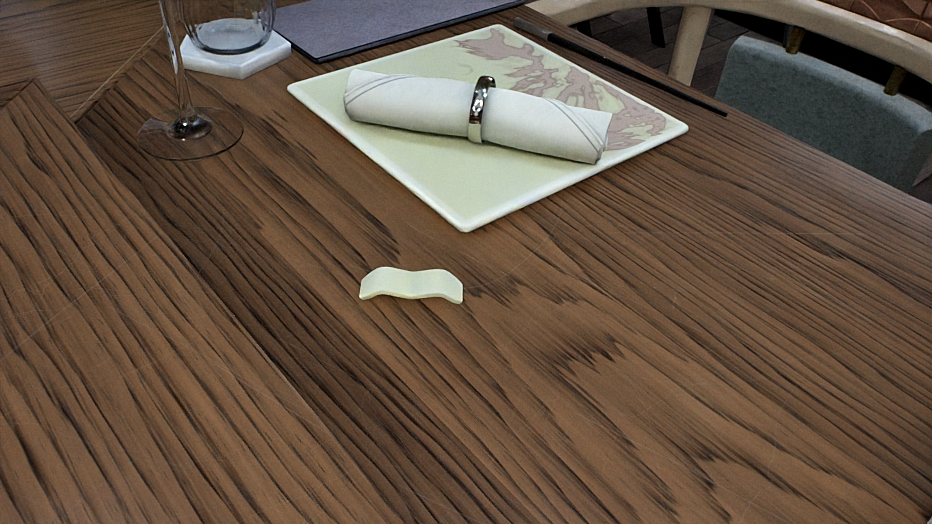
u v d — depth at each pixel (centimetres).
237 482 28.2
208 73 61.1
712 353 40.6
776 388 39.0
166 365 32.2
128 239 38.3
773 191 52.5
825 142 104.8
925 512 33.9
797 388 39.0
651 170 53.7
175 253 37.6
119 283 35.8
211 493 27.8
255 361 32.6
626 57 67.3
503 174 50.1
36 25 66.1
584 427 36.5
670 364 39.8
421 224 47.7
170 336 33.5
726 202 51.2
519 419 36.6
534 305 42.7
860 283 45.6
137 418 30.1
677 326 42.0
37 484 27.7
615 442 35.9
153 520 26.9
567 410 37.2
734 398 38.3
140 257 37.3
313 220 47.4
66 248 37.5
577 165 51.4
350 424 35.9
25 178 41.7
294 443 29.6
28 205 39.9
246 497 27.7
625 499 33.6
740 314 43.0
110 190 41.3
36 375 31.5
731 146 56.7
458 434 35.8
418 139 52.9
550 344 40.5
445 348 39.9
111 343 33.0
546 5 97.2
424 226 47.6
